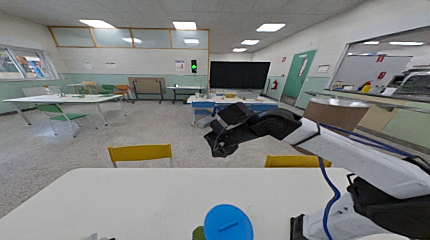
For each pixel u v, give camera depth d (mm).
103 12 2900
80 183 612
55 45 3987
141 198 543
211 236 275
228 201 535
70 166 1390
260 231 433
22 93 3279
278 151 1715
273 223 457
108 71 4379
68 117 2028
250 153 1663
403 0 1885
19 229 430
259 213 490
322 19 3111
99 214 479
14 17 3126
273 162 782
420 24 1722
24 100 2217
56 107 1771
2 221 452
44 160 1480
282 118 231
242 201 535
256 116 302
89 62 4230
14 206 968
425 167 197
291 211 498
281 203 529
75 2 2504
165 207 507
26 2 2527
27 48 3430
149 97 4859
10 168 1350
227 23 3428
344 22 2684
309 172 701
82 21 3400
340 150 210
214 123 357
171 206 511
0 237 409
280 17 3034
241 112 288
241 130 299
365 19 2331
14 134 2089
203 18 3142
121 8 2712
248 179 649
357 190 252
